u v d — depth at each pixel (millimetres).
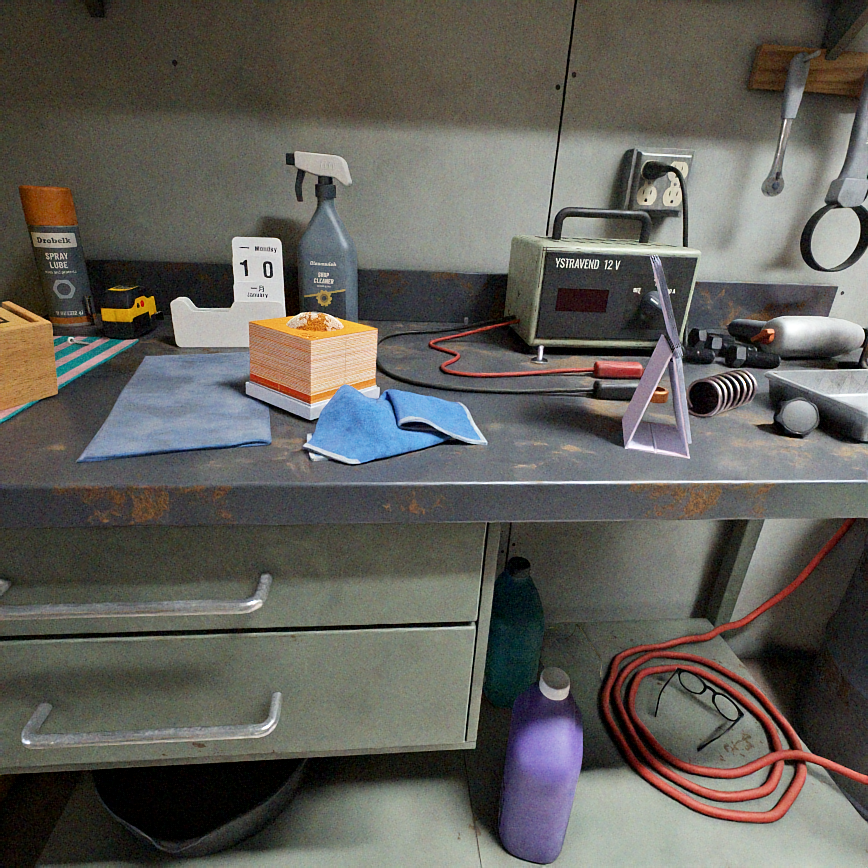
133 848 812
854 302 1062
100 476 415
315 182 891
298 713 552
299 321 540
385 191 906
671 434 538
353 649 524
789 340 815
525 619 992
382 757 961
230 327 754
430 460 466
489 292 969
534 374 701
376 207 915
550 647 1217
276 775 919
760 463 490
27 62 793
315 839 835
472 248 956
